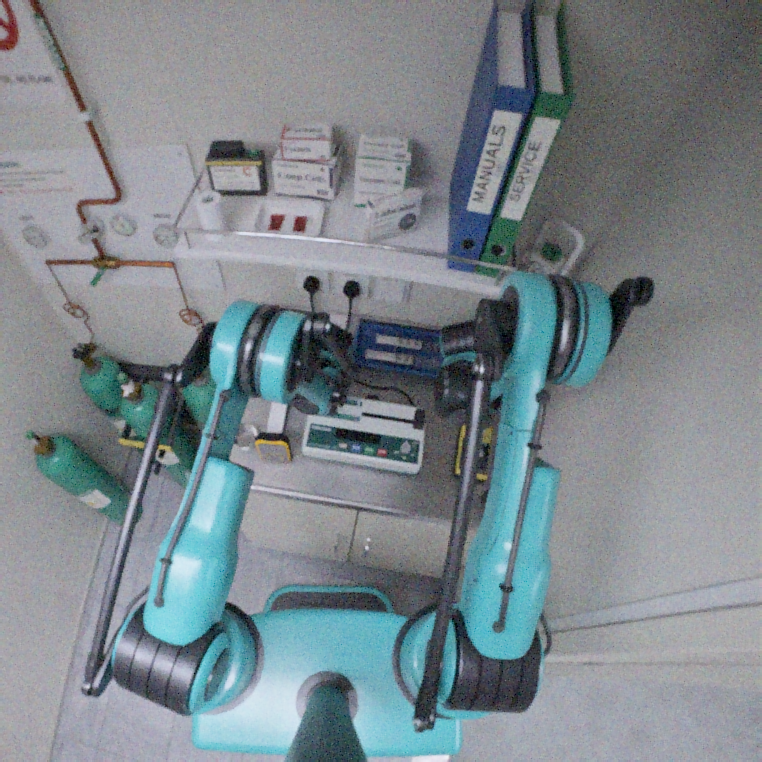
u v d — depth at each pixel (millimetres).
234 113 738
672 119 596
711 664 545
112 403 1599
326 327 434
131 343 1554
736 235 458
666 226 591
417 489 1101
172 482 2099
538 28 499
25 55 673
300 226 739
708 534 459
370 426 1090
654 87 571
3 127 803
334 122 729
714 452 466
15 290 1215
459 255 684
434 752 613
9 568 1404
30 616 1544
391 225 716
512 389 410
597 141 654
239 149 703
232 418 509
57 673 1751
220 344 462
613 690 1723
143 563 1982
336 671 655
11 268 1177
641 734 1655
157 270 1174
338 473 1121
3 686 1410
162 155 832
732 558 417
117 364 1570
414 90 649
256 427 1169
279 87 681
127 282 1236
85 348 1401
